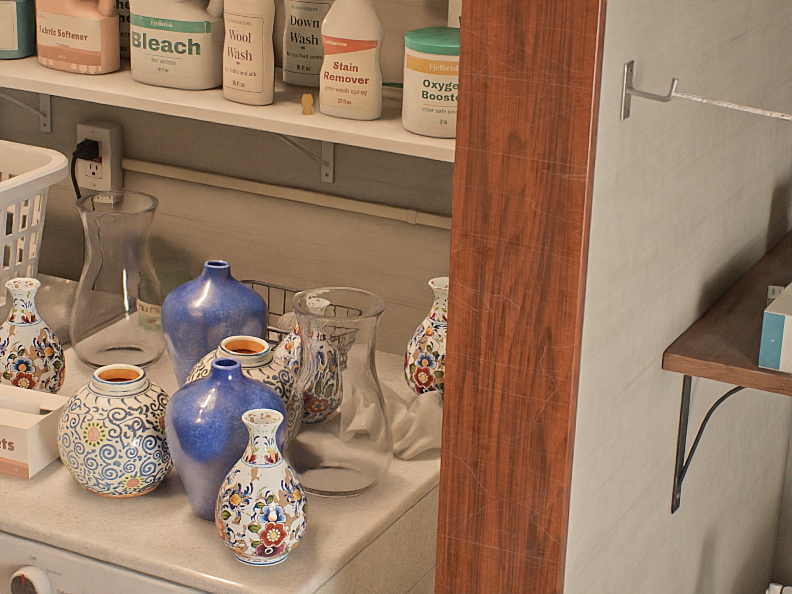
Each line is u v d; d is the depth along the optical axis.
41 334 2.522
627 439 1.981
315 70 2.823
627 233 1.846
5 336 2.513
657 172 1.899
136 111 3.122
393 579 2.335
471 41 1.720
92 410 2.263
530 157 1.728
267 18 2.670
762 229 2.352
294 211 3.034
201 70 2.777
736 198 2.206
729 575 2.550
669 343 2.059
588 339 1.797
